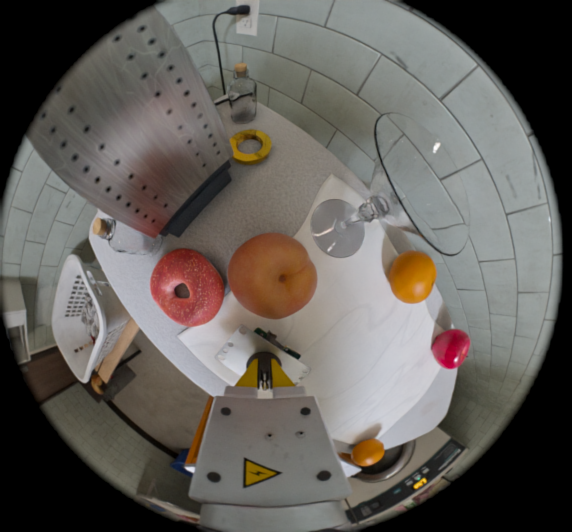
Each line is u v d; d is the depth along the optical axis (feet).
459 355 0.499
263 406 0.268
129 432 2.126
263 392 0.636
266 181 0.697
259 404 0.273
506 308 0.478
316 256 0.696
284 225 0.693
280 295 0.437
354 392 0.678
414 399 0.717
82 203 0.979
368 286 0.713
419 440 1.149
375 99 0.577
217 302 0.569
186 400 3.114
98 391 1.792
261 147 0.672
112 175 0.218
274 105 1.127
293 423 0.223
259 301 0.427
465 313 1.021
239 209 0.679
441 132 0.436
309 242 0.696
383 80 0.438
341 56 0.440
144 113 0.182
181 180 0.419
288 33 0.406
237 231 0.673
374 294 0.715
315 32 0.344
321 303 0.687
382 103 0.569
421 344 0.735
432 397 0.742
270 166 0.703
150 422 2.819
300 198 0.707
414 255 0.570
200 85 0.222
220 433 0.183
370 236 0.727
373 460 0.442
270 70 0.777
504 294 0.487
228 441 0.169
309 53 0.512
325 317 0.685
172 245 0.642
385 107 0.578
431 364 0.743
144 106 0.170
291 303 0.454
